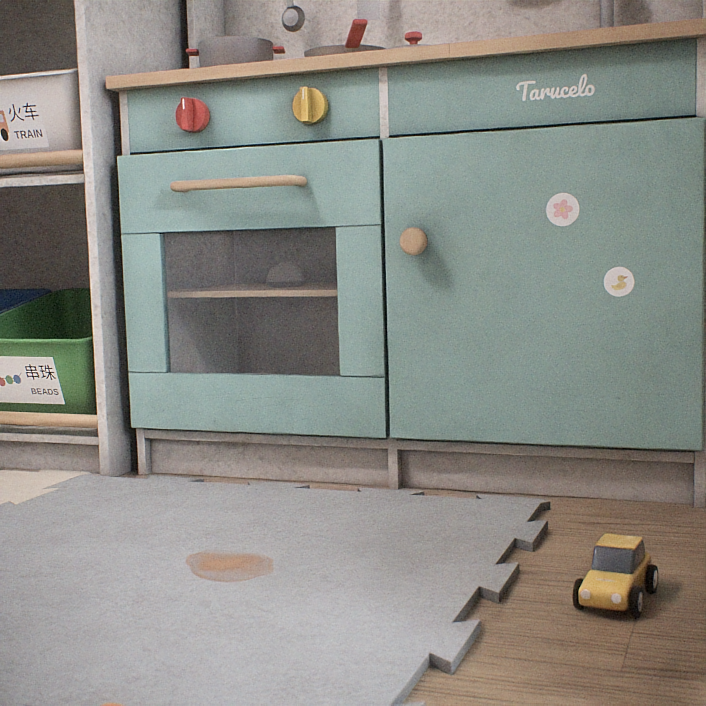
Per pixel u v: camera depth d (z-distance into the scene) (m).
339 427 1.232
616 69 1.094
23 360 1.371
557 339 1.130
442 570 0.892
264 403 1.263
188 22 1.466
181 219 1.277
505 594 0.856
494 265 1.146
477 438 1.173
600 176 1.096
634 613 0.788
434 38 1.440
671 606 0.818
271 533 1.023
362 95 1.195
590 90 1.106
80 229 1.699
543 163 1.115
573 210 1.109
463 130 1.158
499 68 1.137
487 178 1.138
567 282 1.120
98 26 1.298
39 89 1.315
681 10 1.325
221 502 1.154
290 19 1.466
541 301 1.132
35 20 1.687
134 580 0.889
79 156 1.295
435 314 1.175
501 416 1.161
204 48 1.342
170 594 0.850
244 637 0.751
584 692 0.667
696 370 1.082
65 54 1.674
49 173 1.358
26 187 1.727
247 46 1.329
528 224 1.128
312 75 1.214
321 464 1.278
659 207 1.078
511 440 1.160
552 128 1.108
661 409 1.099
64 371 1.356
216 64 1.332
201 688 0.666
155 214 1.289
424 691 0.675
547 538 1.014
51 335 1.606
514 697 0.662
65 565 0.937
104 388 1.318
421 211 1.168
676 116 1.079
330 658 0.708
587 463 1.163
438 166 1.156
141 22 1.391
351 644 0.732
